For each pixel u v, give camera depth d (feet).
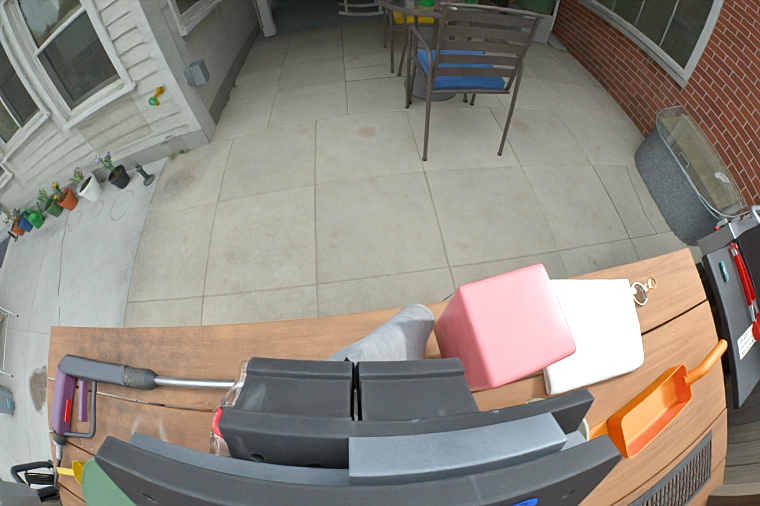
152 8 2.921
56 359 1.084
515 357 0.594
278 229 4.755
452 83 4.230
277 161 5.471
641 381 1.017
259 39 8.689
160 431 0.989
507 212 4.781
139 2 2.506
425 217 4.768
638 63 5.141
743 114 2.232
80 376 0.963
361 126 5.828
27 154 3.641
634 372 1.045
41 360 3.425
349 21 8.875
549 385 1.059
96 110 3.972
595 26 6.166
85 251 4.753
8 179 3.611
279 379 0.203
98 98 3.775
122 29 2.788
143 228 4.924
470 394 0.196
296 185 5.163
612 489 0.785
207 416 1.048
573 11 6.807
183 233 4.809
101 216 5.194
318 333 1.228
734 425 1.094
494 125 5.812
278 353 1.189
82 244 4.852
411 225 4.707
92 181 5.120
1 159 3.034
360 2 10.137
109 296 4.238
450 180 5.107
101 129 4.439
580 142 5.652
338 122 5.921
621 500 0.741
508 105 6.179
